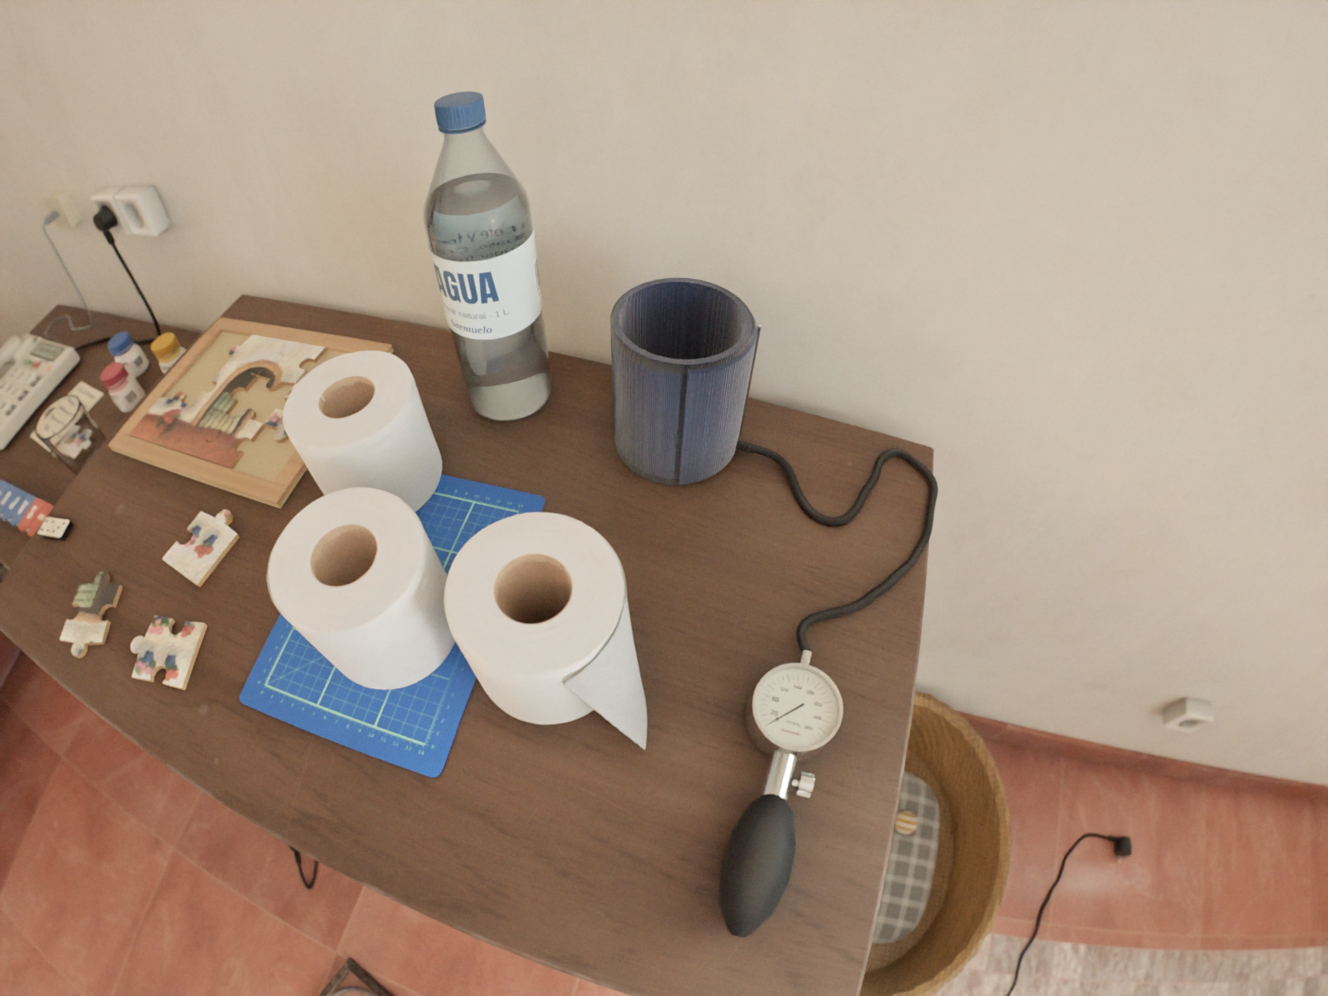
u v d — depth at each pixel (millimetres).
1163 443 496
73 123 553
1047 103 329
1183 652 724
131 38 443
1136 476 538
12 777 924
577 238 545
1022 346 483
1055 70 310
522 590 404
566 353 668
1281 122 255
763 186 454
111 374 674
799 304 531
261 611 455
